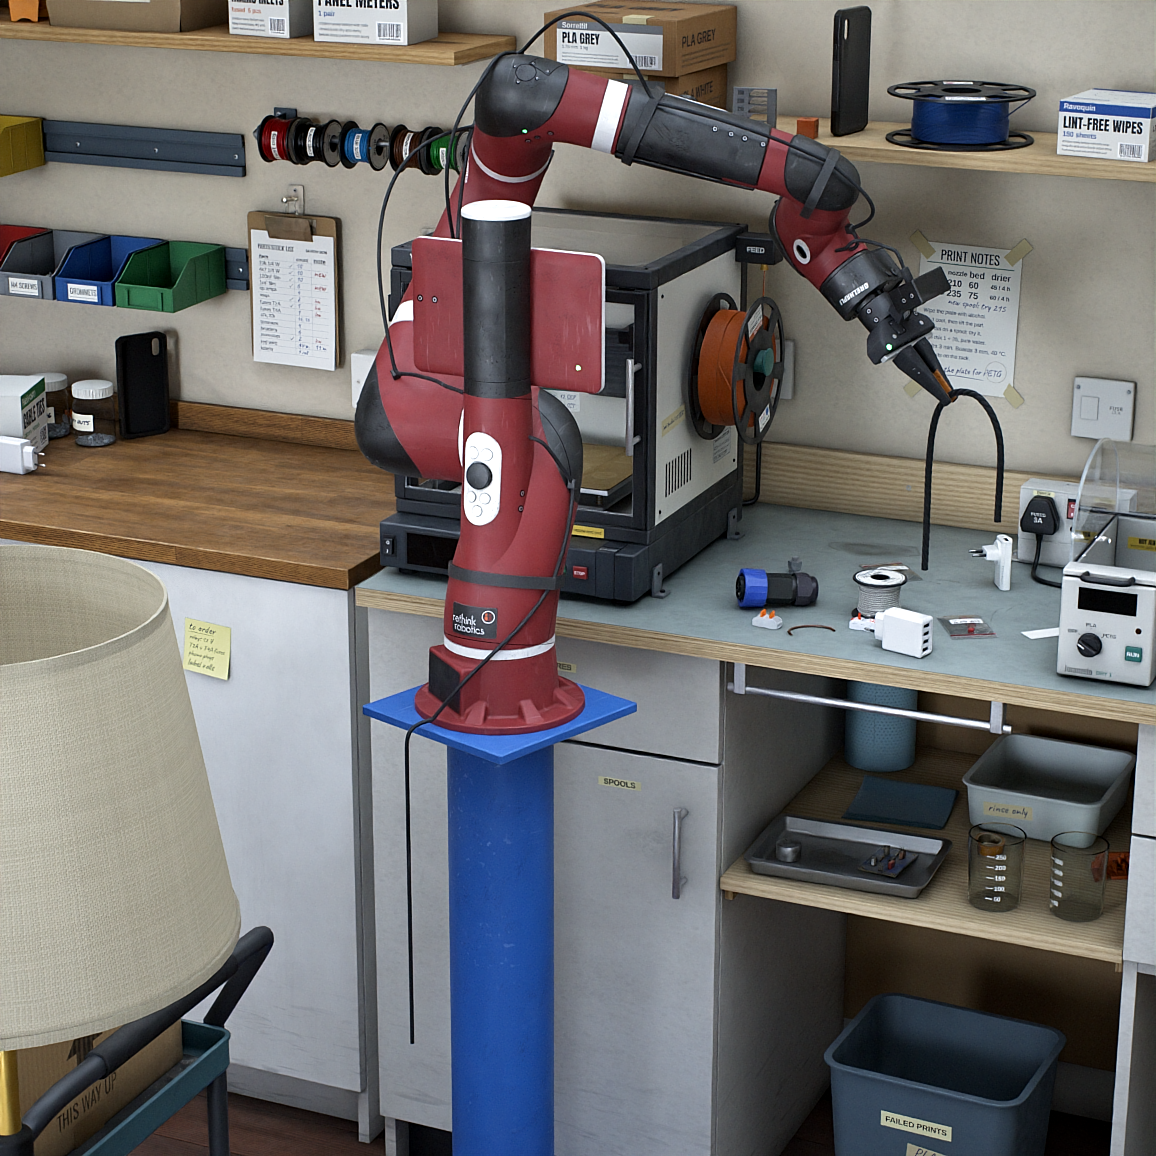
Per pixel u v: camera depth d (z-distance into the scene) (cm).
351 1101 407.5
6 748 169.1
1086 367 378.4
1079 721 391.0
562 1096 376.9
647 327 348.1
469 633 321.1
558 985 371.9
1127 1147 347.4
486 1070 338.6
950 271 382.4
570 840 364.4
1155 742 326.2
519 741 318.4
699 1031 364.6
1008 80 371.5
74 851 171.9
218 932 183.2
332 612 375.5
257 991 400.0
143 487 409.7
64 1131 248.5
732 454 383.0
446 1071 383.9
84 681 171.4
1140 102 349.0
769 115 371.1
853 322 390.7
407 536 365.8
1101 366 377.5
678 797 355.6
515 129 335.3
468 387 315.7
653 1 388.0
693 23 370.3
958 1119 357.0
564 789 362.5
